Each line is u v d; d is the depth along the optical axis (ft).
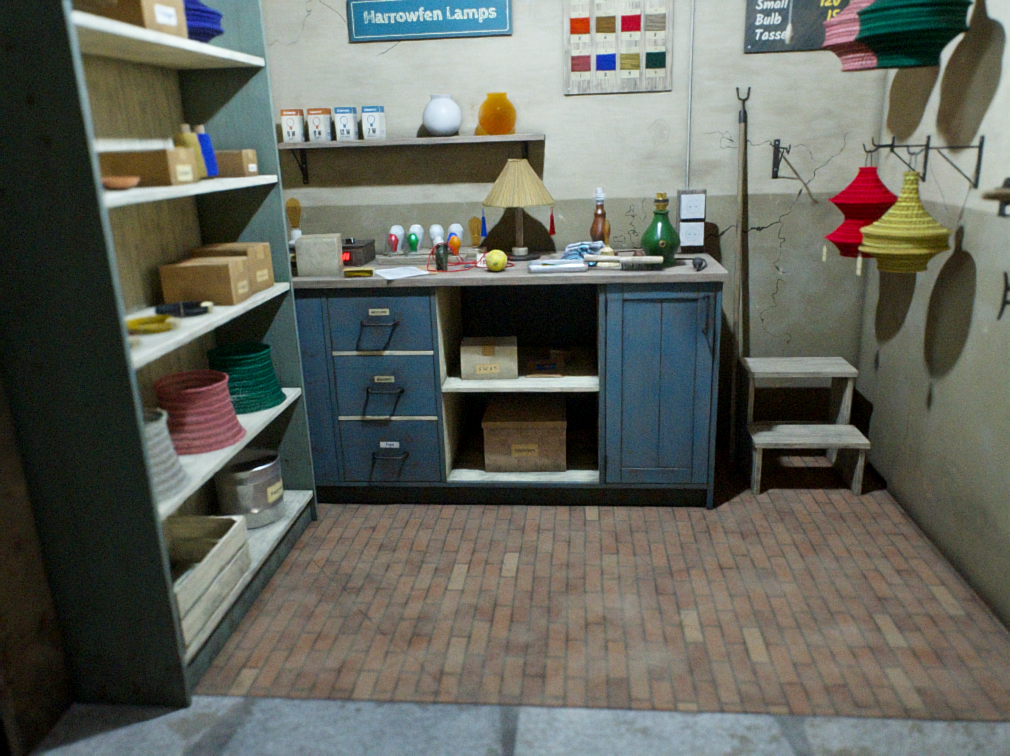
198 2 6.939
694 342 8.751
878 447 9.878
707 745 5.718
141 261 7.321
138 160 6.234
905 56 7.034
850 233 8.547
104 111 6.765
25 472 5.798
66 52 4.900
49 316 5.423
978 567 7.397
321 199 10.611
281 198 8.290
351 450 9.480
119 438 5.648
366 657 6.831
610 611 7.370
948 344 7.977
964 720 5.883
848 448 9.758
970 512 7.543
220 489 8.285
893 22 6.866
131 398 5.548
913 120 8.785
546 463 9.645
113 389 5.540
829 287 10.349
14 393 5.618
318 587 7.942
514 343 9.359
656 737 5.812
